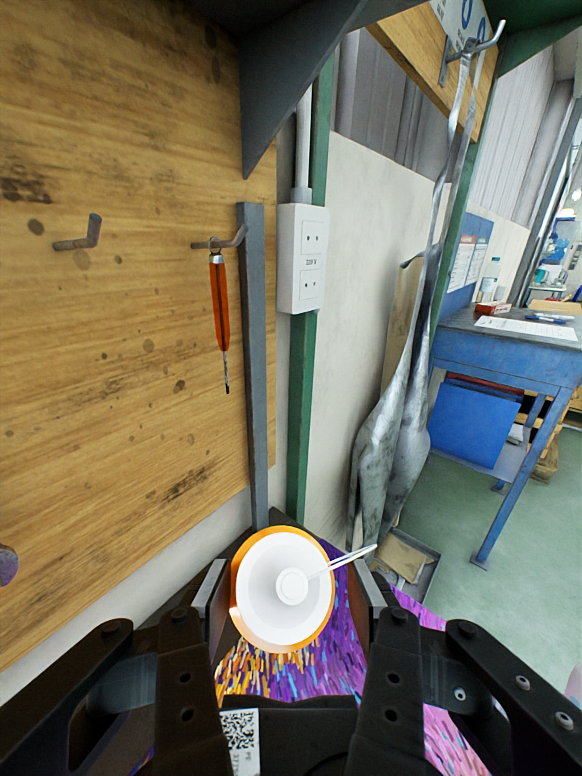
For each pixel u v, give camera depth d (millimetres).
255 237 319
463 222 980
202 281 302
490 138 1549
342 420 743
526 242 3103
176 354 305
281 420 528
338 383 660
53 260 207
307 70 230
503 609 1196
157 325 279
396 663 71
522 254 3155
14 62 167
